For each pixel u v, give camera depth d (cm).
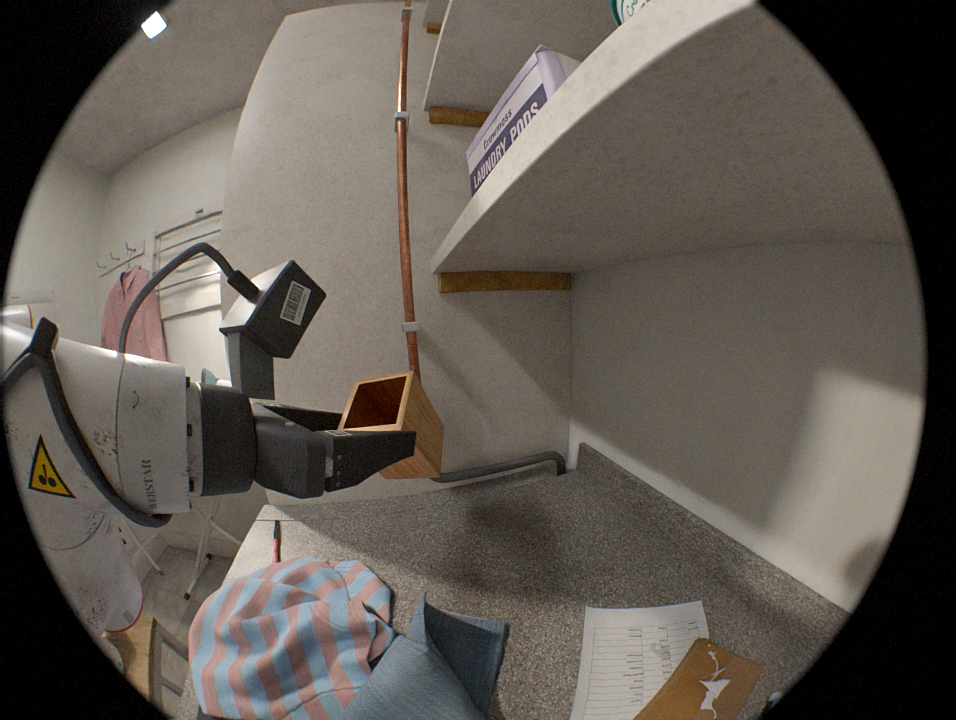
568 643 15.5
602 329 39.8
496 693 11.2
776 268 12.5
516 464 45.1
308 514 37.0
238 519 92.3
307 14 19.6
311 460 10.9
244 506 92.7
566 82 5.7
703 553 18.7
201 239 71.8
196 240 71.0
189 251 8.2
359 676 12.1
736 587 12.3
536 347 46.5
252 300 11.5
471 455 46.6
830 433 7.4
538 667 13.5
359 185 34.7
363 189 35.0
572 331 47.9
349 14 23.1
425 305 40.6
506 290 43.5
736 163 5.3
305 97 28.0
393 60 30.2
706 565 17.6
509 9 12.8
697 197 9.6
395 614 20.7
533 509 38.2
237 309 12.3
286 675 9.6
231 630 10.8
